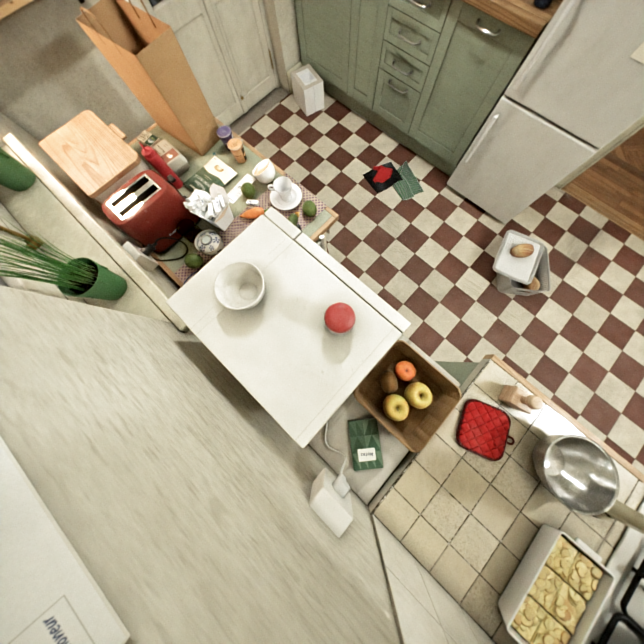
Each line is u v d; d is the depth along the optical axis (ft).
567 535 1.728
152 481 0.810
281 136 6.548
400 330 1.491
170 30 2.355
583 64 3.121
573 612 1.665
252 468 1.273
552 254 5.552
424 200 5.970
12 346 0.820
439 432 2.070
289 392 1.412
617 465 1.979
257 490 1.165
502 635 1.747
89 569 0.540
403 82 5.026
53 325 1.031
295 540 1.089
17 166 2.246
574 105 3.444
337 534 1.358
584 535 1.874
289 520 1.165
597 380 4.893
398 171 6.154
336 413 2.187
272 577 0.859
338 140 6.467
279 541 1.015
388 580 1.356
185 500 0.845
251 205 3.213
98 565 0.556
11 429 0.636
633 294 5.287
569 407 4.789
